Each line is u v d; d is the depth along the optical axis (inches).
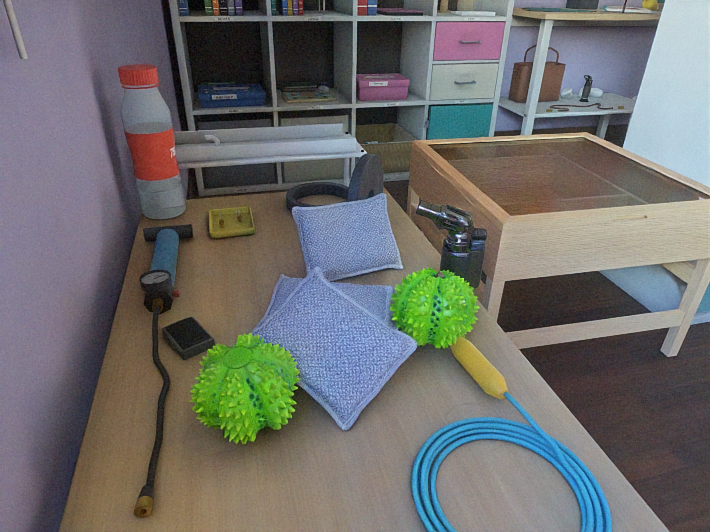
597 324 48.38
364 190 28.53
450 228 22.02
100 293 24.75
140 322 23.25
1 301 14.51
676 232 44.16
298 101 87.78
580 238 42.03
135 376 20.15
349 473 16.41
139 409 18.63
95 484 15.87
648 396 48.08
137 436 17.55
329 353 18.91
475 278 23.13
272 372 16.29
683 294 55.67
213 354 16.86
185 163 36.09
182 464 16.59
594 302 61.97
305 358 18.84
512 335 46.67
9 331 14.78
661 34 54.48
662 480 39.98
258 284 26.27
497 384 19.00
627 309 60.77
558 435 17.91
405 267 28.06
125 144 35.30
